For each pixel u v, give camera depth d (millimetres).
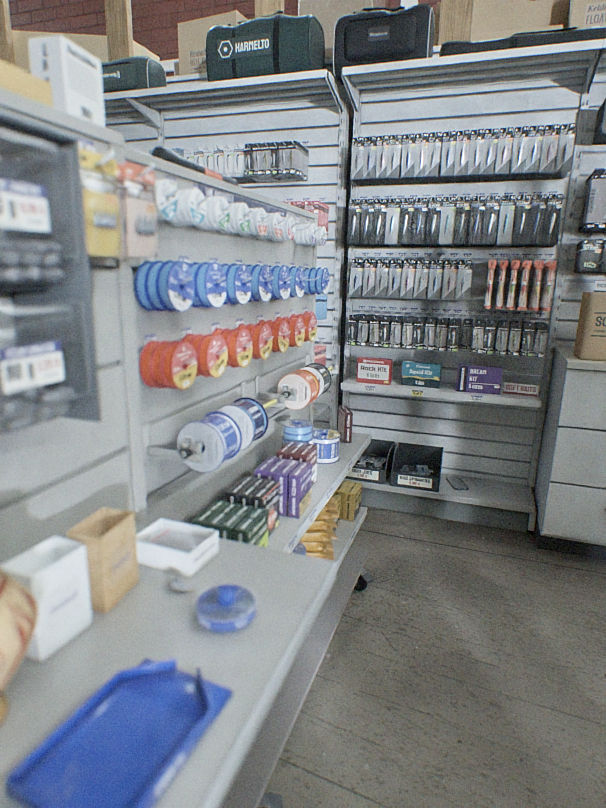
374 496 2688
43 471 699
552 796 1224
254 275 1238
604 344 2045
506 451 2654
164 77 2714
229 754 466
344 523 1824
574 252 2350
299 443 1431
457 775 1271
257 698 529
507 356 2547
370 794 1220
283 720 1261
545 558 2256
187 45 2903
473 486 2626
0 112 459
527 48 1986
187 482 1157
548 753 1334
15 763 455
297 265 1670
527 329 2308
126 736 478
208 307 1057
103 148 741
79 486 766
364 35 2190
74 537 637
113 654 586
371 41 2185
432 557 2246
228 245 1224
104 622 638
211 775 448
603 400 2047
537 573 2141
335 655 1661
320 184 2663
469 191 2434
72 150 547
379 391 2562
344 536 1734
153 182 718
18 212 490
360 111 2503
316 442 1574
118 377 824
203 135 2807
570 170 2138
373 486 2639
